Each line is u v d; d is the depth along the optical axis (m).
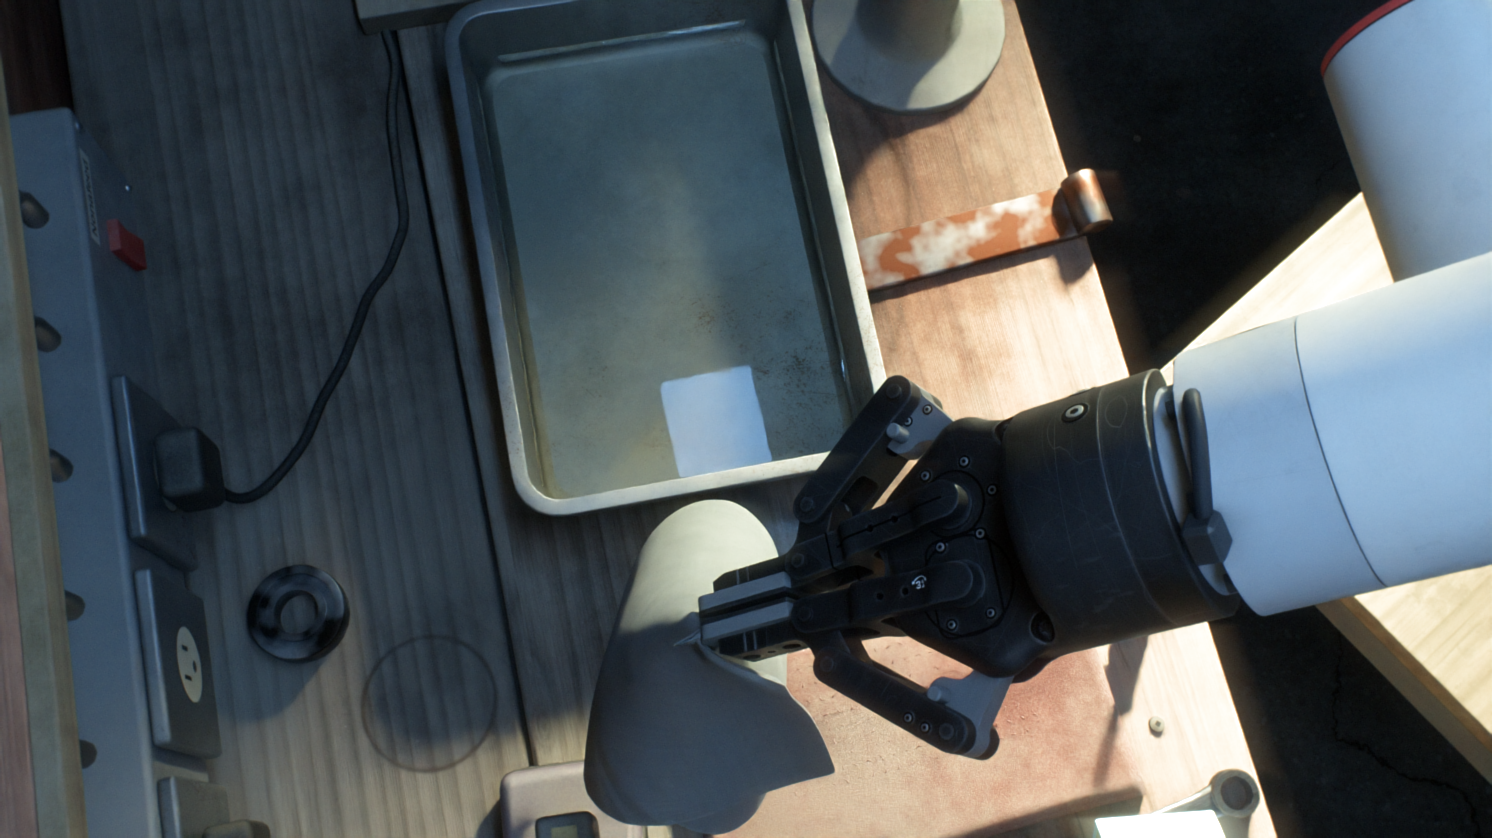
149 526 0.738
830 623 0.491
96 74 0.934
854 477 0.504
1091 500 0.427
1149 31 2.008
